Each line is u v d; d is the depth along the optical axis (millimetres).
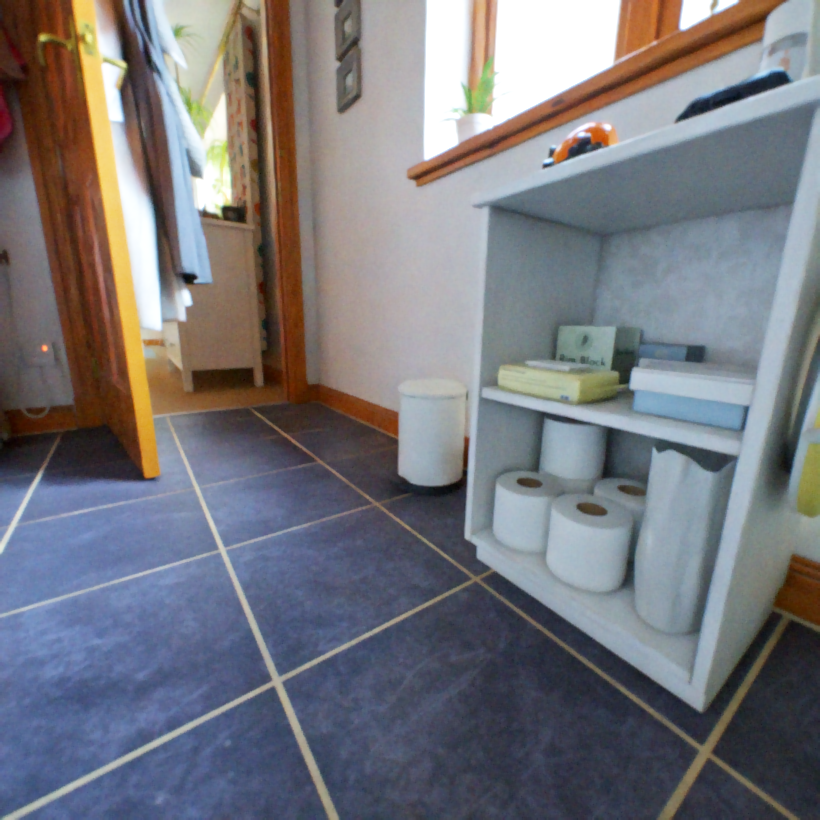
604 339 652
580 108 772
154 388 2357
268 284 2580
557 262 688
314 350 2024
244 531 811
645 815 355
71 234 1406
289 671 493
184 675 484
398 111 1258
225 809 354
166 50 1124
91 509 893
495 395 613
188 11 2587
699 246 628
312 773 384
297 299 1903
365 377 1653
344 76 1477
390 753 402
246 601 614
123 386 1112
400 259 1347
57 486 1004
